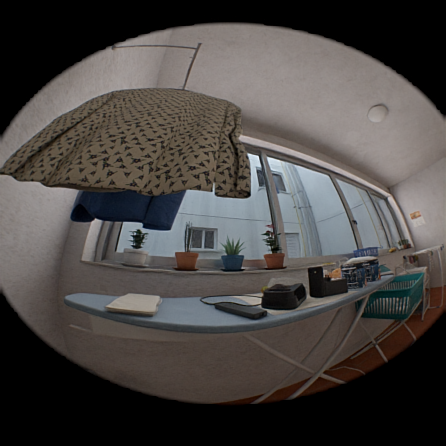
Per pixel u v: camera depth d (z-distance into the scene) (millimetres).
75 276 413
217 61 630
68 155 170
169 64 614
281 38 364
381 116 893
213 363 381
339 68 542
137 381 214
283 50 485
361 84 634
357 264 403
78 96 251
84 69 164
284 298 297
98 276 454
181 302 372
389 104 728
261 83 845
